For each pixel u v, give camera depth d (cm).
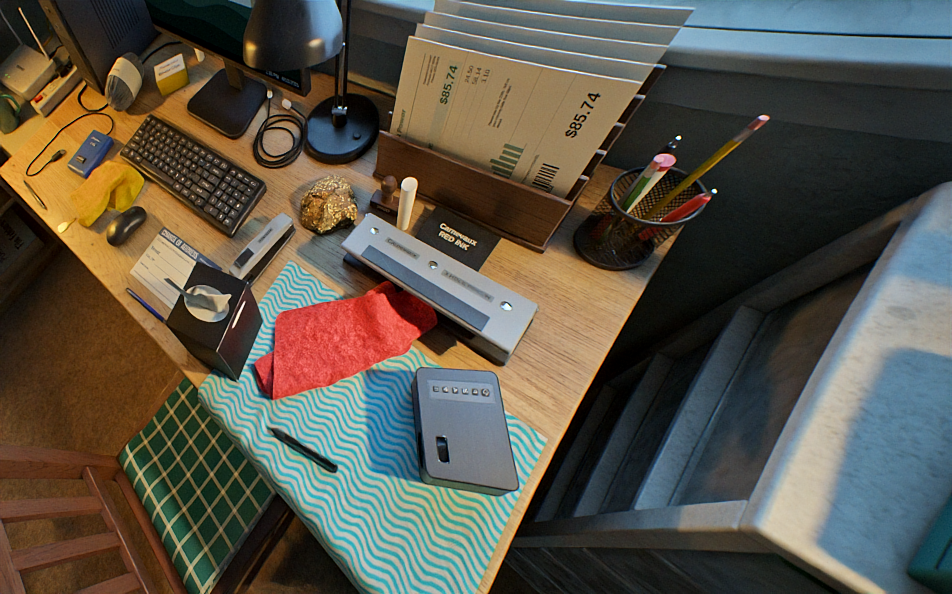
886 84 48.8
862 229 52.9
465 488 53.9
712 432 58.1
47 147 115.9
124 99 108.3
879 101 51.3
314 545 122.2
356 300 67.3
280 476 61.9
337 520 57.7
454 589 51.8
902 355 43.5
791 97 54.1
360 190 80.3
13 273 194.9
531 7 58.9
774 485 41.5
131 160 101.8
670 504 56.1
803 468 41.5
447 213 71.3
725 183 63.8
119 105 108.6
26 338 187.8
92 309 184.4
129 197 97.9
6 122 125.7
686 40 54.7
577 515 70.2
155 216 93.2
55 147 114.9
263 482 89.2
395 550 54.7
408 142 69.5
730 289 73.0
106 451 153.2
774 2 53.8
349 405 63.6
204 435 97.4
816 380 44.4
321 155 84.8
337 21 47.8
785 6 53.2
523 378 59.3
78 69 117.9
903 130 51.9
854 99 52.0
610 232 60.0
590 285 62.2
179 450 97.7
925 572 37.2
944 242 46.3
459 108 62.7
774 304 60.9
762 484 42.3
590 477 72.0
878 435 41.6
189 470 95.1
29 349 184.5
